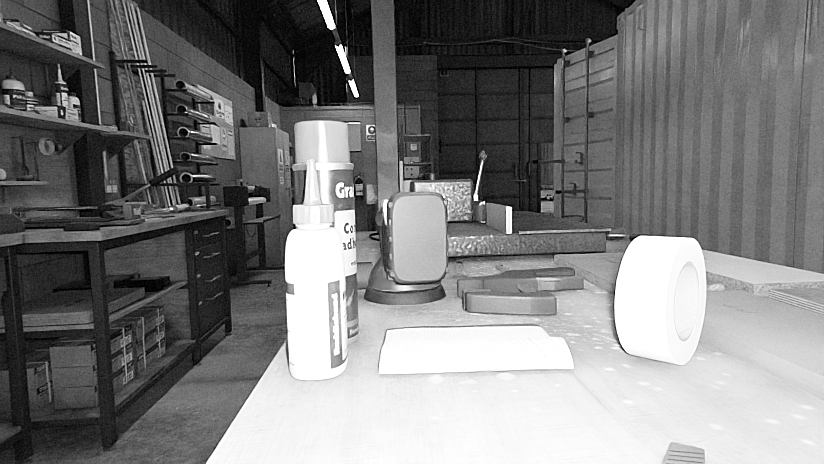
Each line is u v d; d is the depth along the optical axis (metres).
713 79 3.553
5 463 2.138
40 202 2.882
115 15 3.753
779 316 0.567
